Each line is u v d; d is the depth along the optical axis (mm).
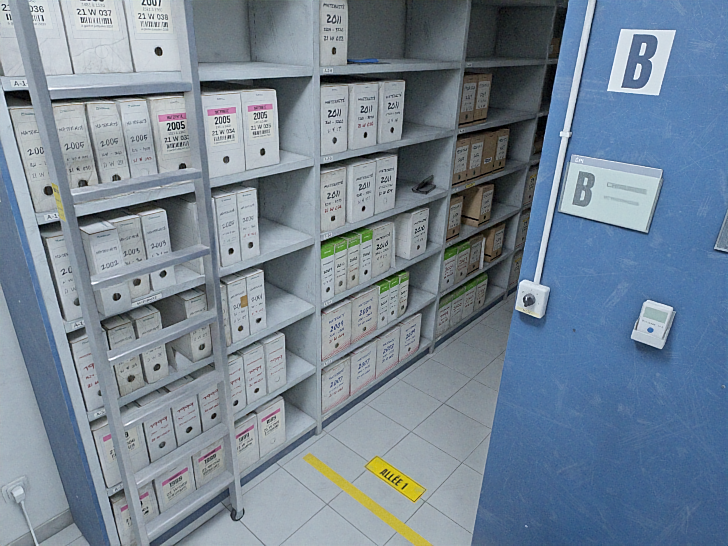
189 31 1304
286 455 2423
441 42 2530
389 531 2070
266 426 2234
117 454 1571
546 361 1515
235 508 2058
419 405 2779
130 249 1505
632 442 1411
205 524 2073
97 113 1321
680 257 1191
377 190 2310
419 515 2143
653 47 1101
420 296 3027
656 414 1342
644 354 1315
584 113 1235
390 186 2375
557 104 1271
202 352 1830
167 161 1508
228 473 1976
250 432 2158
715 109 1062
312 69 1807
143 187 1341
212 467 2056
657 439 1360
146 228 1522
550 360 1505
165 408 1618
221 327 1687
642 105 1149
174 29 1407
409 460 2418
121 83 1245
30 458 1851
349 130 2080
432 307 3099
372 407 2753
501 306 3829
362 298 2482
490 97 3492
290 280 2291
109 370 1427
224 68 1603
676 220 1173
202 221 1537
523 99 3346
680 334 1242
